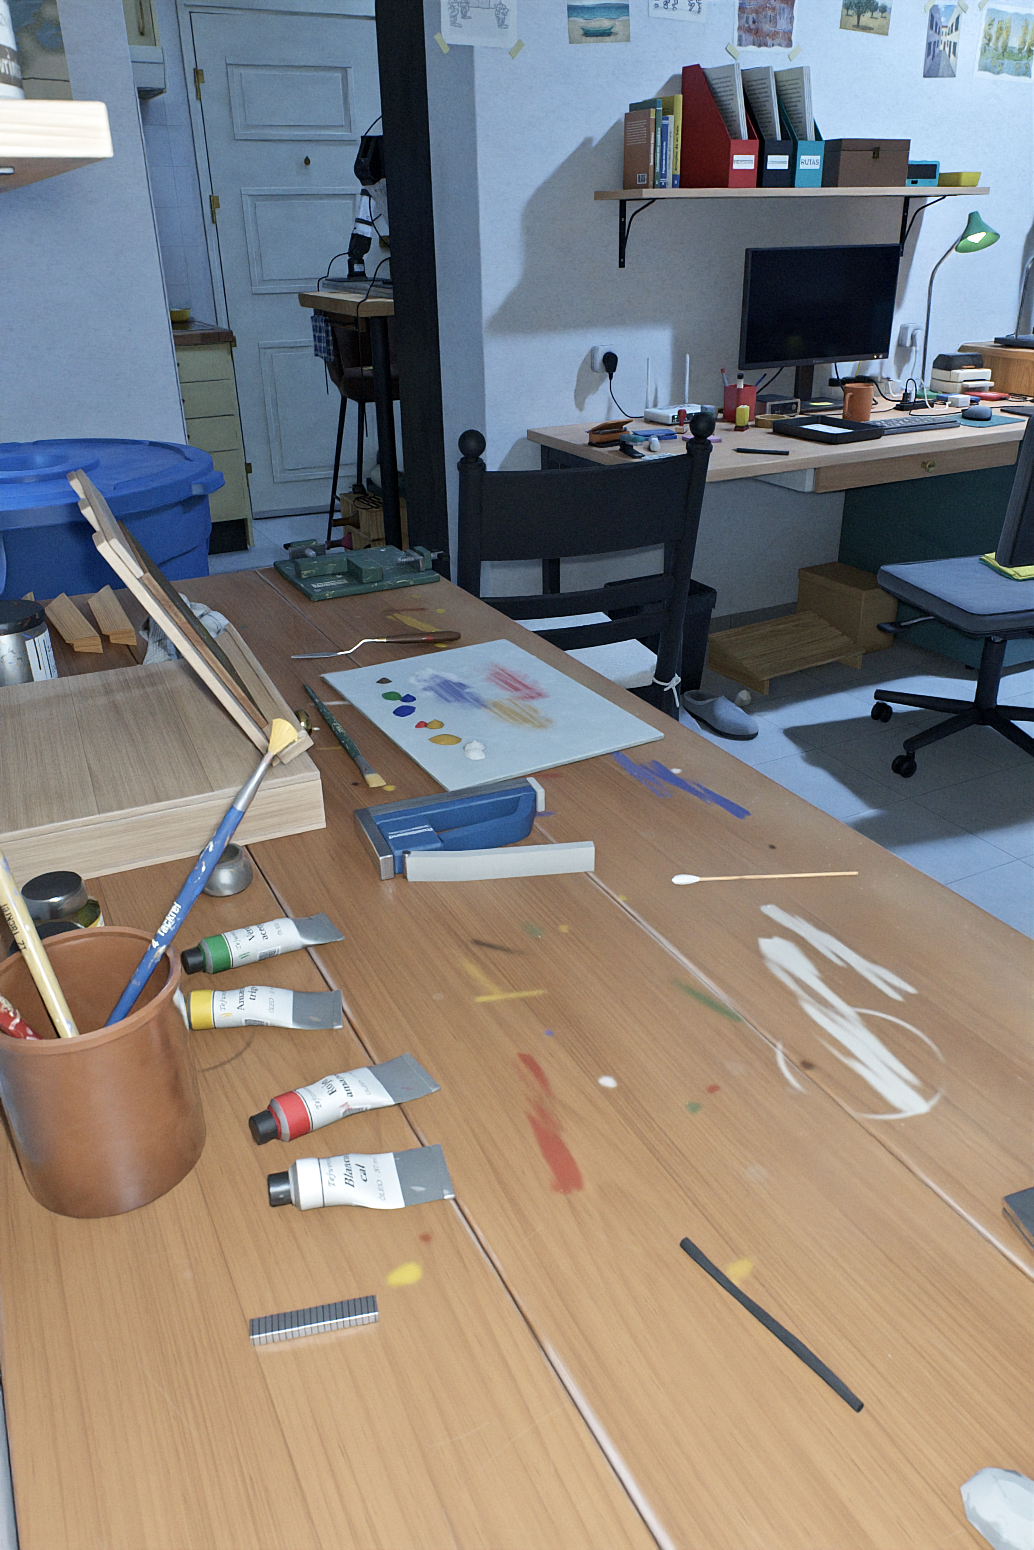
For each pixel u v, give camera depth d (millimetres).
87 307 2555
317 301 3950
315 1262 572
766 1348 524
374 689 1258
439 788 1049
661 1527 453
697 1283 557
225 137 4737
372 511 4056
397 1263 571
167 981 587
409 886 895
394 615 1512
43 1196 597
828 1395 503
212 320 4994
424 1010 754
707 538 3602
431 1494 467
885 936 822
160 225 4755
